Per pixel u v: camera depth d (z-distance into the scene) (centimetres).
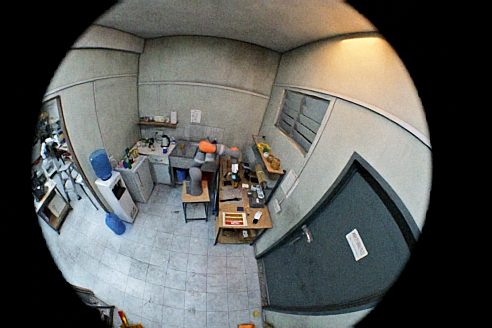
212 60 163.3
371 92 37.2
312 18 40.3
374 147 41.5
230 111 222.3
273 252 147.3
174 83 179.5
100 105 98.9
